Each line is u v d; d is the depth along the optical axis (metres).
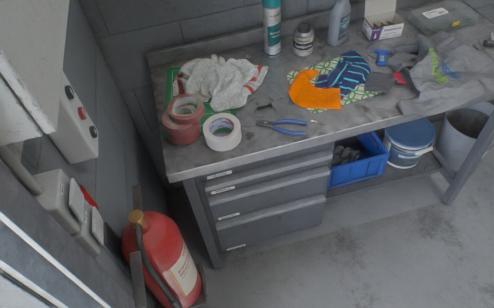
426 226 1.823
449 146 1.899
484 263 1.682
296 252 1.798
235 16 1.396
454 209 1.866
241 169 1.231
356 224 1.863
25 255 0.504
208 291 1.720
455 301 1.592
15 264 0.475
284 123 1.177
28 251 0.514
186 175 1.109
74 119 0.695
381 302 1.621
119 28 1.321
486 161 2.026
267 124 1.168
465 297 1.598
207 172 1.123
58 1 0.537
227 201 1.357
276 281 1.720
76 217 0.615
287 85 1.290
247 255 1.811
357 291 1.660
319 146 1.243
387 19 1.434
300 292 1.679
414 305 1.599
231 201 1.363
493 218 1.814
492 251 1.712
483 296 1.594
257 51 1.429
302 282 1.706
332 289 1.675
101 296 0.598
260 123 1.174
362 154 1.909
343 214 1.904
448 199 1.840
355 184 1.813
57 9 0.523
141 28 1.341
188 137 1.129
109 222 0.947
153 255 0.899
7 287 0.486
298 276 1.725
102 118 1.137
